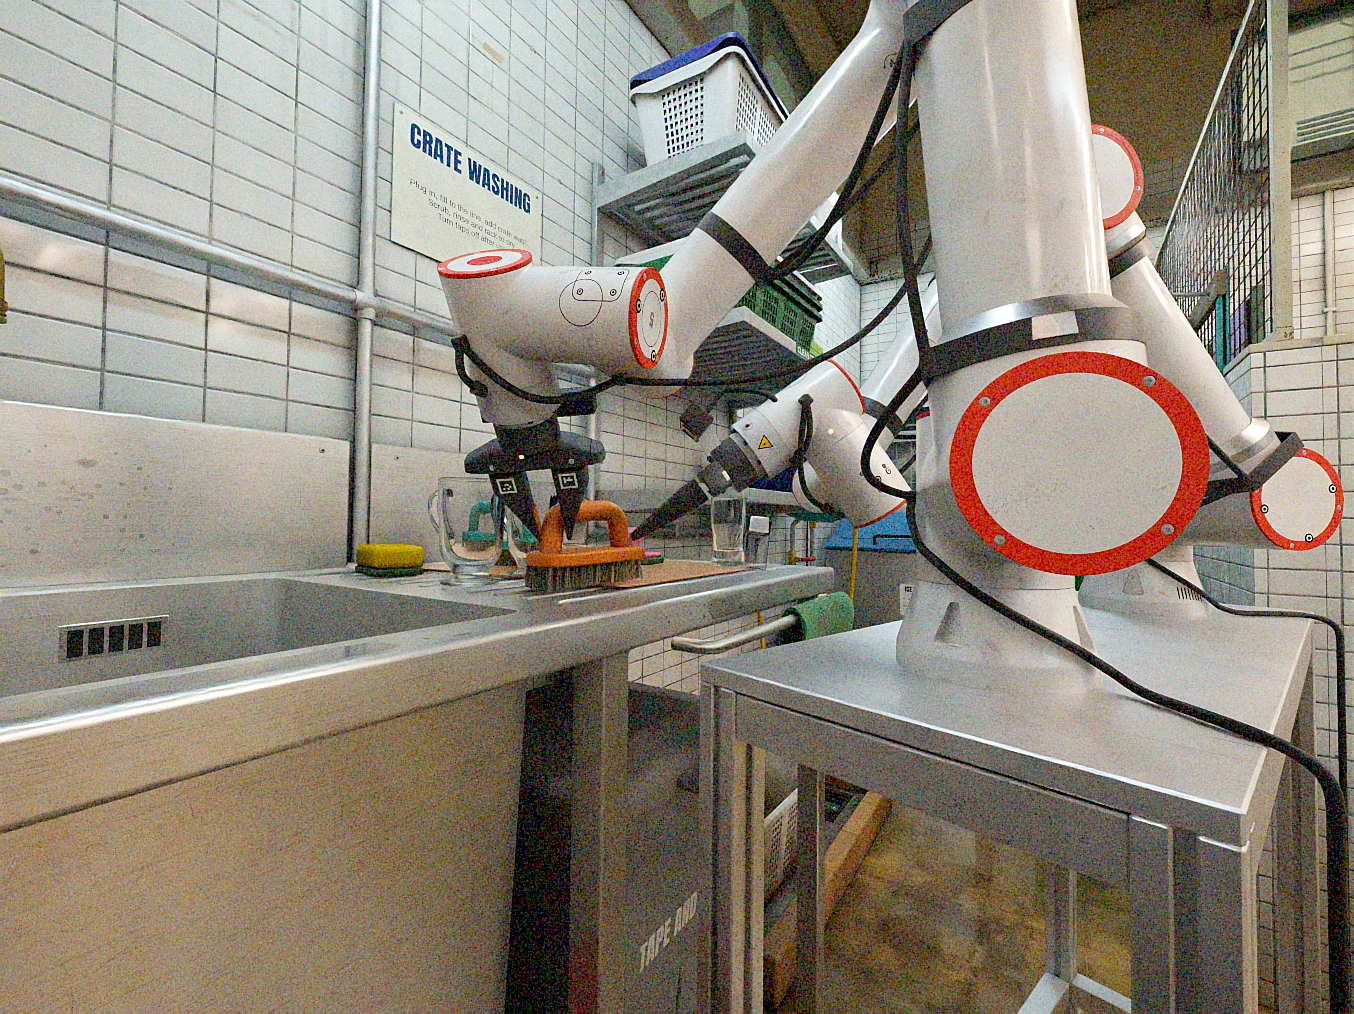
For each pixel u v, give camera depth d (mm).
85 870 276
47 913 266
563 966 704
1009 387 314
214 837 319
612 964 536
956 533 394
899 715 367
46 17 662
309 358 893
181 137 764
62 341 671
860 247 3425
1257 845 299
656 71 1372
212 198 792
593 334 461
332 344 922
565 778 706
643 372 538
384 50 996
